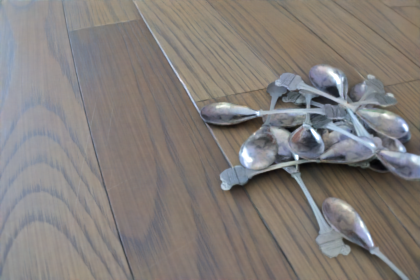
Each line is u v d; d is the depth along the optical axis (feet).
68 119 1.007
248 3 1.600
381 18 1.616
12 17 1.453
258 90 1.144
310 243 0.771
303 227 0.800
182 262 0.727
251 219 0.811
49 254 0.712
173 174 0.891
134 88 1.120
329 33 1.450
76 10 1.495
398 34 1.513
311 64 1.271
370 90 1.096
